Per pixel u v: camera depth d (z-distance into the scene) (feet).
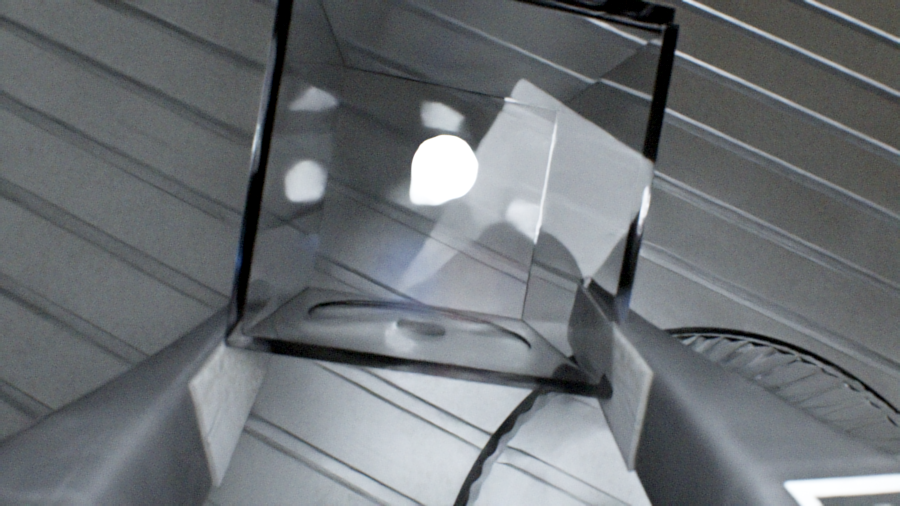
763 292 1.007
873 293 1.018
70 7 1.123
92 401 0.244
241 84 1.086
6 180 1.005
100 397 0.247
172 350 0.293
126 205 0.998
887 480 0.199
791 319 1.024
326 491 0.870
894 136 1.126
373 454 0.891
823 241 1.045
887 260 1.039
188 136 1.046
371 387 0.960
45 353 0.912
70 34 1.104
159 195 1.007
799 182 1.125
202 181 1.020
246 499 0.861
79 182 1.007
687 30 1.180
